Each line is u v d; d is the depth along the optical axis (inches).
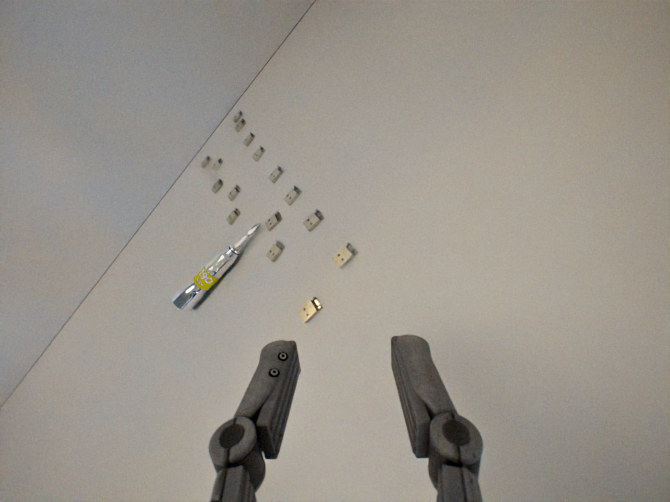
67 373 18.05
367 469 6.20
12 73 12.72
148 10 13.60
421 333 6.57
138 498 10.07
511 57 7.81
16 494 15.97
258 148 13.86
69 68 13.50
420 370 3.30
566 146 6.23
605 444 4.41
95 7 12.72
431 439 2.56
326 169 10.62
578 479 4.44
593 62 6.54
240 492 2.30
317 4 16.35
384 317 7.23
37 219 16.69
